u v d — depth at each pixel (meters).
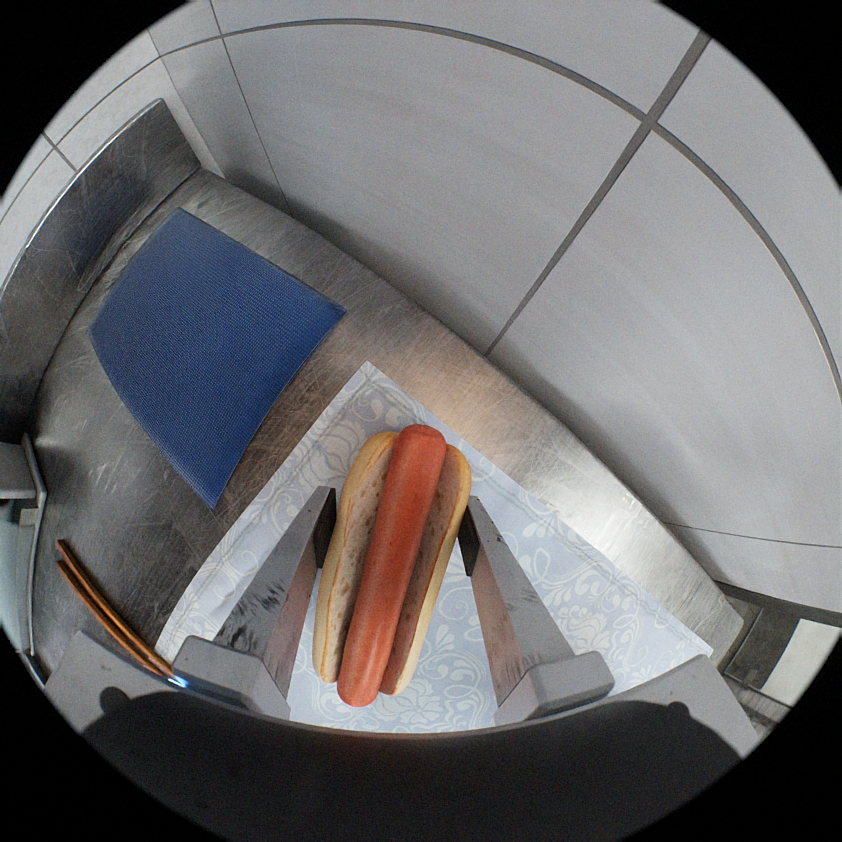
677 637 0.133
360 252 0.201
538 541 0.142
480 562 0.097
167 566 0.129
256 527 0.137
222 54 0.062
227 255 0.158
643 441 0.143
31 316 0.101
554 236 0.089
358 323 0.156
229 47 0.057
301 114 0.098
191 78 0.085
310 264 0.160
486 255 0.122
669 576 0.142
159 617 0.122
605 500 0.148
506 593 0.076
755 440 0.075
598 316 0.104
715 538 0.143
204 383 0.144
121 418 0.141
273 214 0.166
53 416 0.135
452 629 0.133
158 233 0.159
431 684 0.127
